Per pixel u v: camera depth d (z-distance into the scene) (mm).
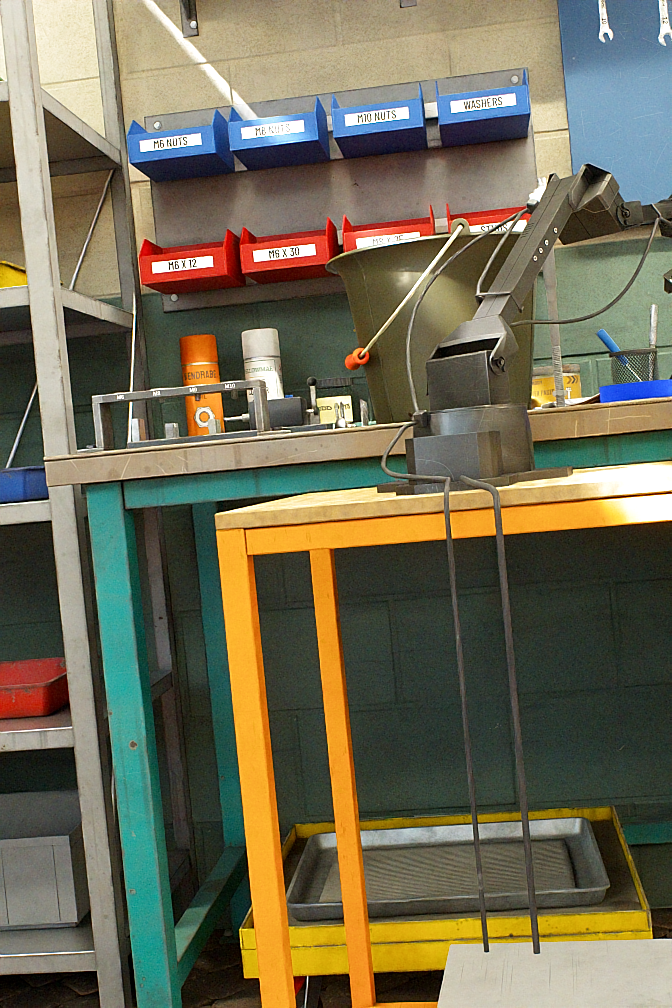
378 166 2294
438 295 1681
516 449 1346
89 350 2386
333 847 2165
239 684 1211
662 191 2219
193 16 2331
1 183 2392
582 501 1150
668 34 2164
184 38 2338
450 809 2344
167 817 2407
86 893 2076
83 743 1899
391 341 1720
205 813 2398
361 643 2348
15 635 2428
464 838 2142
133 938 1736
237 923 2332
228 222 2331
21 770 2438
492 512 1163
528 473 1303
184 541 2380
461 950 1559
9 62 1867
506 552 2309
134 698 1721
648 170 2220
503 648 2317
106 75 2355
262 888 1217
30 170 1871
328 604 1642
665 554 2275
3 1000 2171
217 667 2316
